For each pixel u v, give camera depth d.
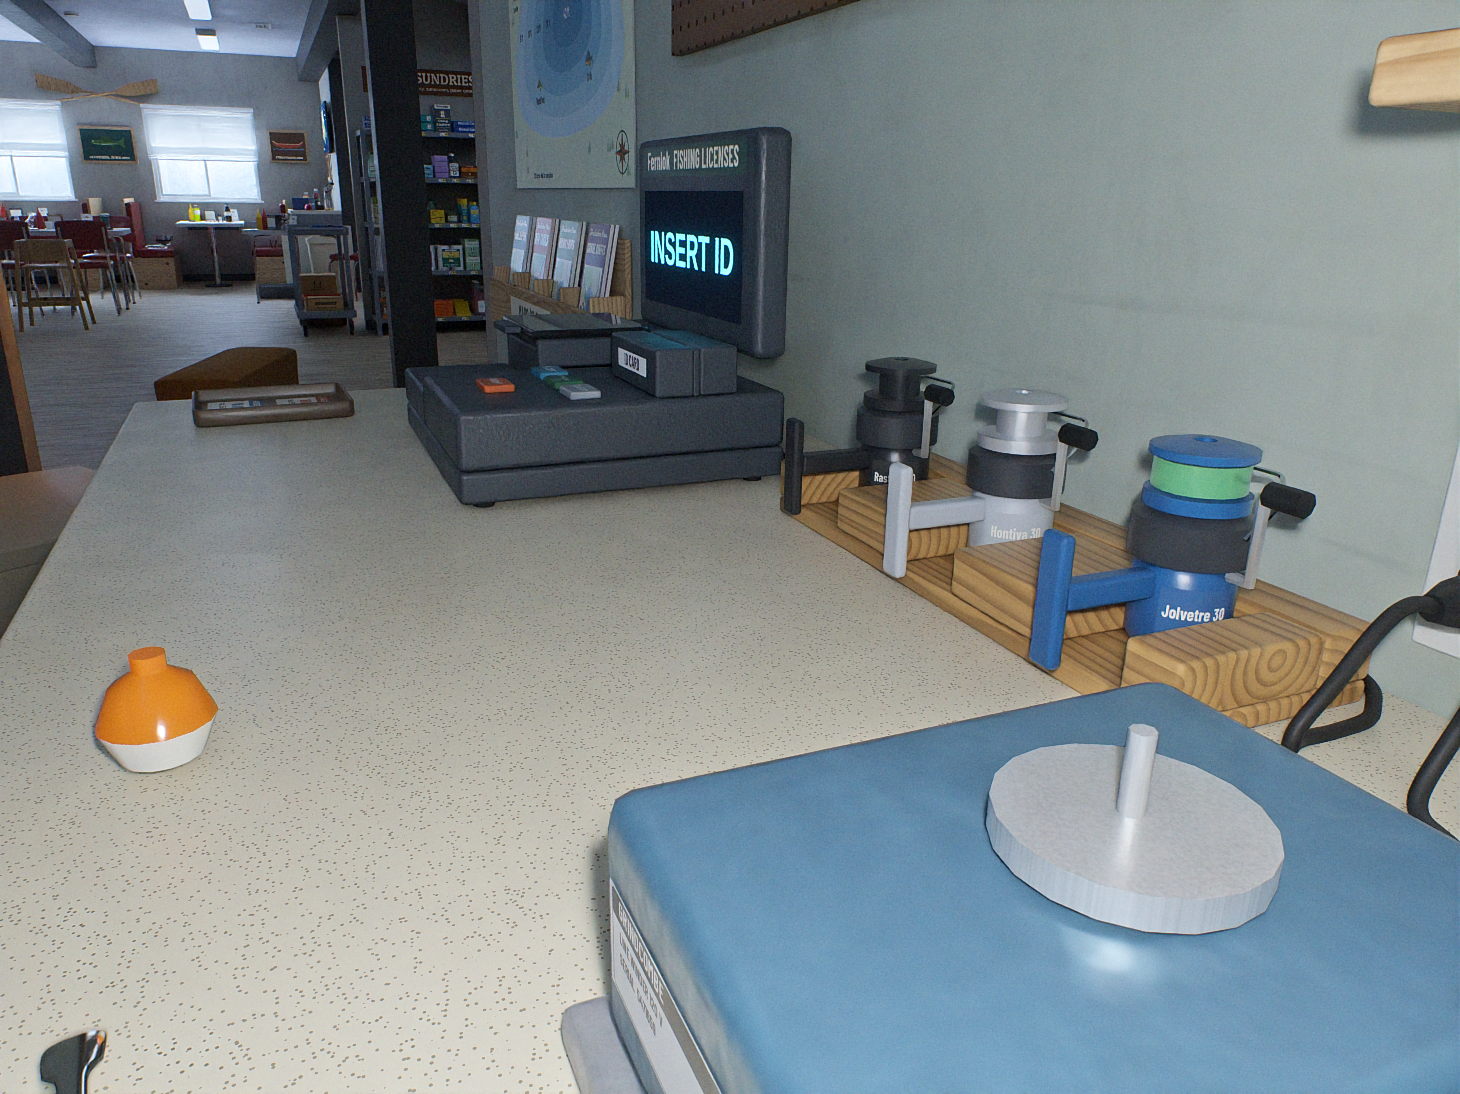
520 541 0.698
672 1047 0.218
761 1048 0.179
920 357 0.862
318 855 0.365
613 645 0.539
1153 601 0.490
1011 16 0.715
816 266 1.007
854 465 0.711
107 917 0.333
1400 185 0.485
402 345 6.137
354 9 7.984
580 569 0.647
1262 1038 0.179
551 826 0.384
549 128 1.829
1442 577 0.482
